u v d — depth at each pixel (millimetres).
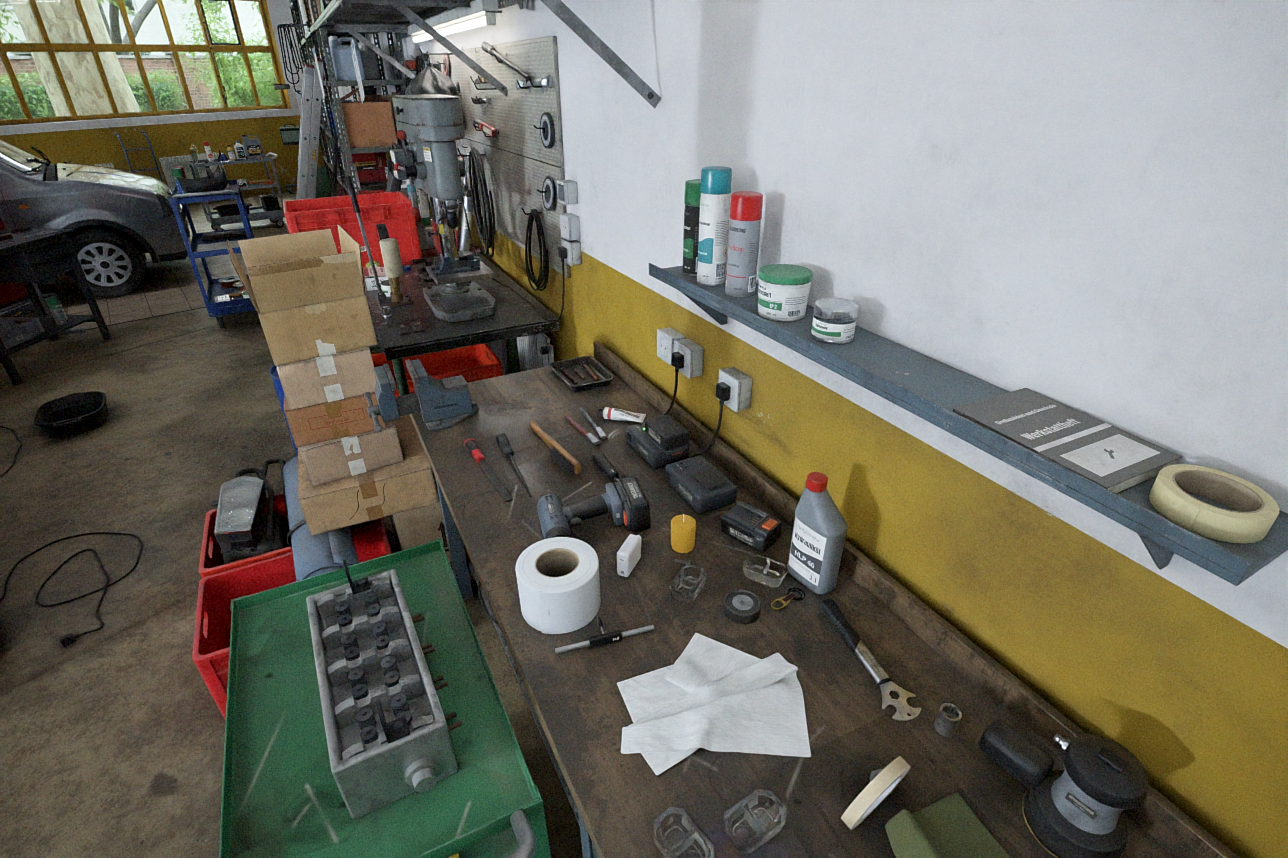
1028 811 865
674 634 1161
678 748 956
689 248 1435
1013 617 1018
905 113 980
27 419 3736
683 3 1416
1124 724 889
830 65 1088
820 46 1098
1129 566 835
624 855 829
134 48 9009
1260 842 762
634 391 2049
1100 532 860
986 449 800
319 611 1173
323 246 2159
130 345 4775
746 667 1089
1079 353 831
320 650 1067
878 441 1198
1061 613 940
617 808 883
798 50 1145
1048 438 775
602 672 1087
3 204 5074
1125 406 795
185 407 3867
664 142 1625
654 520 1458
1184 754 823
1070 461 729
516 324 2540
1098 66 732
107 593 2464
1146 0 676
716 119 1410
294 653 1220
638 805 887
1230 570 589
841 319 1068
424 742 943
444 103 2226
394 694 1008
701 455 1608
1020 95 820
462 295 2726
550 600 1119
